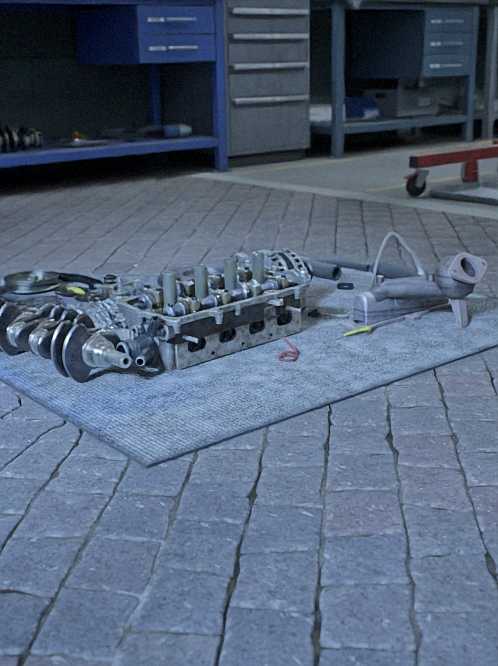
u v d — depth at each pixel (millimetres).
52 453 1384
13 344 1770
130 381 1667
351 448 1376
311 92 5862
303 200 3742
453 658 893
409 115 5789
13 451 1395
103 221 3369
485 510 1180
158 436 1421
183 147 4539
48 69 4690
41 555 1098
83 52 4642
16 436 1450
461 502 1202
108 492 1256
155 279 2436
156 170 4874
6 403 1593
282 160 5107
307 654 906
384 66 5726
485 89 5976
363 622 953
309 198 3792
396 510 1185
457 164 4805
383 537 1120
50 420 1513
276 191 4009
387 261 2605
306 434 1434
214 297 1754
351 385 1619
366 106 5865
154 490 1257
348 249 2780
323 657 900
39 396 1604
